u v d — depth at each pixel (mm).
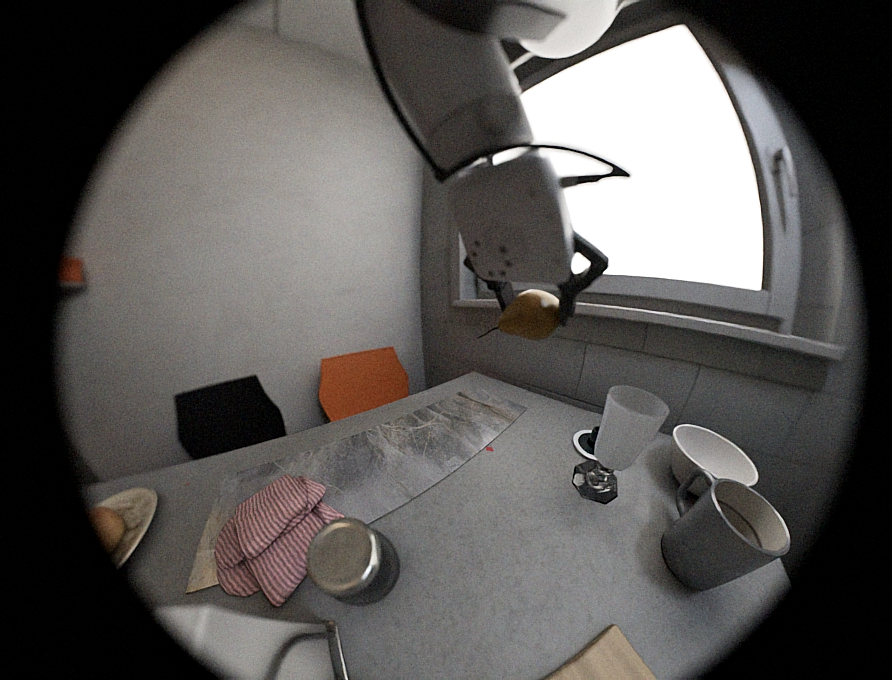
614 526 95
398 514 145
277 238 391
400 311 883
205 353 255
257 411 348
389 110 441
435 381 988
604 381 363
